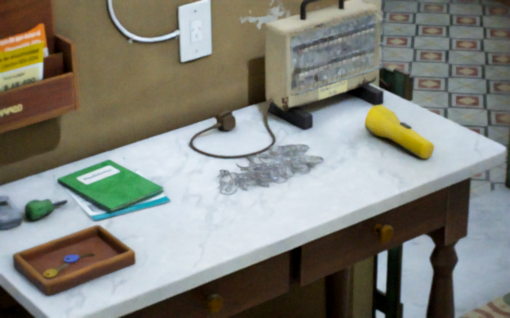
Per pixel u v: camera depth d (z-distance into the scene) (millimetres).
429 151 2467
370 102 2709
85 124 2499
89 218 2291
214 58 2636
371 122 2549
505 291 3553
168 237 2226
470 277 3624
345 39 2613
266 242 2205
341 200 2335
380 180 2402
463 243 3795
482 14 5537
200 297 2211
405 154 2498
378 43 2657
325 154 2503
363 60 2686
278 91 2602
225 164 2472
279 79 2588
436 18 5498
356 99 2736
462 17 5506
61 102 2360
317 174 2428
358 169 2444
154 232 2242
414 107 2695
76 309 2026
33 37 2349
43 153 2463
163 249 2189
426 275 3639
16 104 2303
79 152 2513
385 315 3221
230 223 2266
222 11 2606
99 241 2205
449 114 4613
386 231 2395
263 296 2303
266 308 2980
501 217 3930
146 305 2083
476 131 4482
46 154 2468
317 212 2296
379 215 2416
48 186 2403
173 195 2363
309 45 2544
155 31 2523
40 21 2349
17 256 2125
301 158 2490
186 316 2206
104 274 2113
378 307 3254
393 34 5333
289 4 2706
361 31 2654
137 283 2093
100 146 2539
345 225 2302
